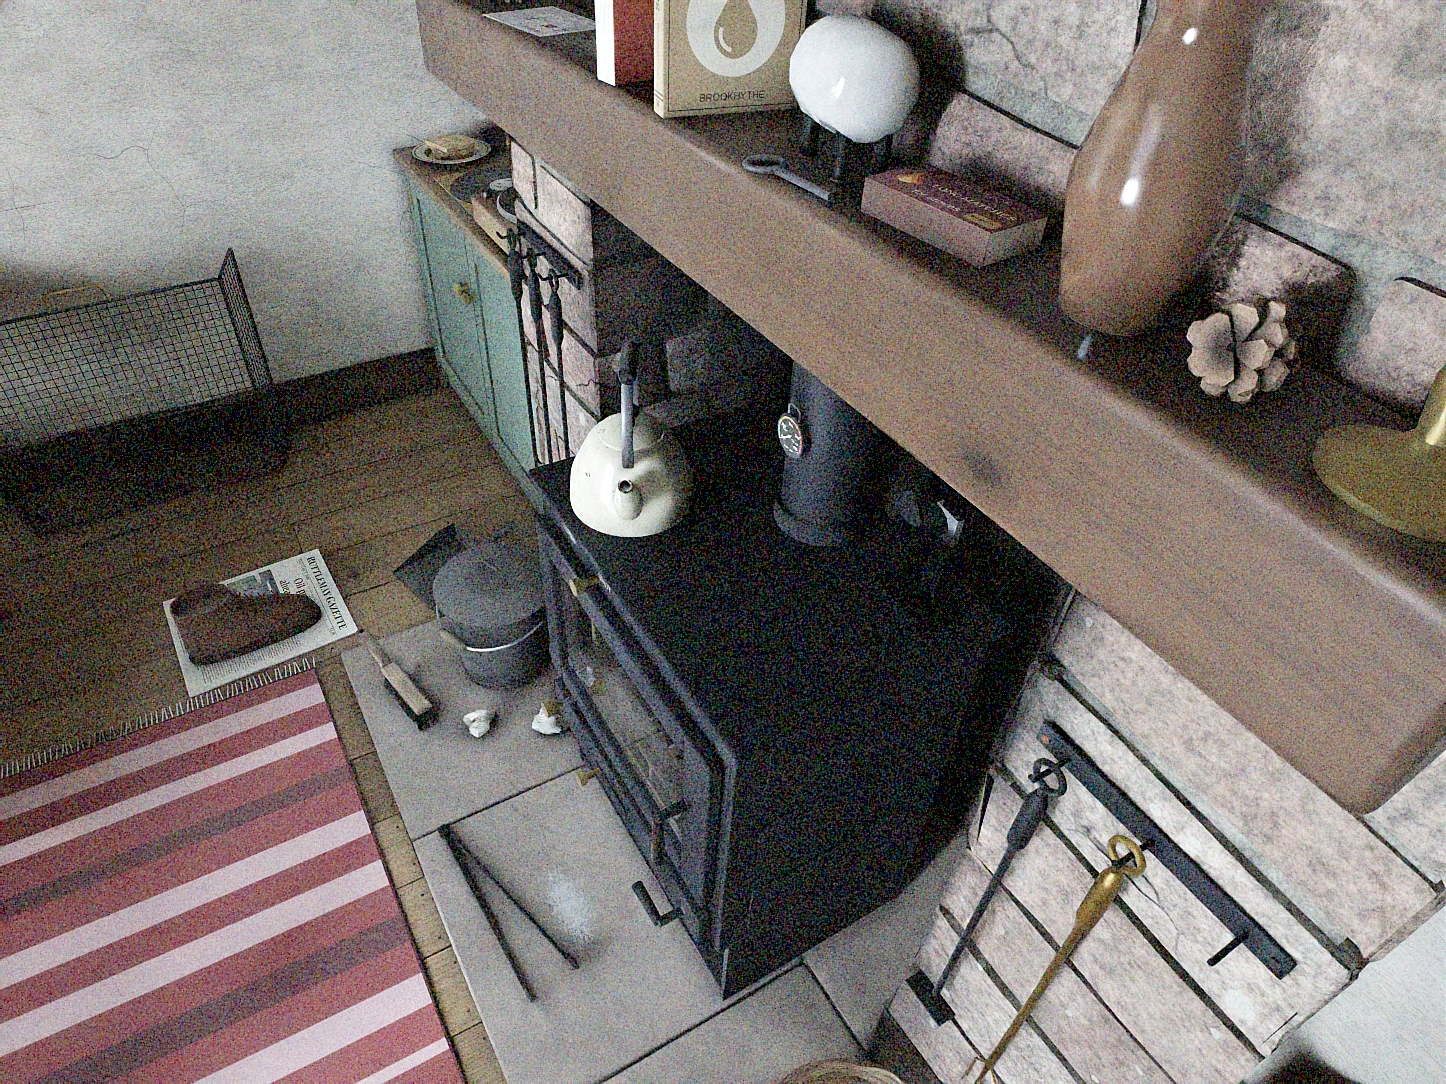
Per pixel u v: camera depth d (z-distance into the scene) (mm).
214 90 2244
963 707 1351
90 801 1826
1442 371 406
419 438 2854
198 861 1743
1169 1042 847
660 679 1212
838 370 720
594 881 1742
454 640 1965
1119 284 521
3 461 2475
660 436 1301
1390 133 466
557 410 1869
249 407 2768
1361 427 469
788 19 820
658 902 1716
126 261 2364
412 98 2506
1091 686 804
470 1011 1568
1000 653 1598
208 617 2025
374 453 2784
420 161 2482
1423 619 390
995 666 1621
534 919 1678
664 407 1771
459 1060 1505
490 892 1714
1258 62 514
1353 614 418
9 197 2142
